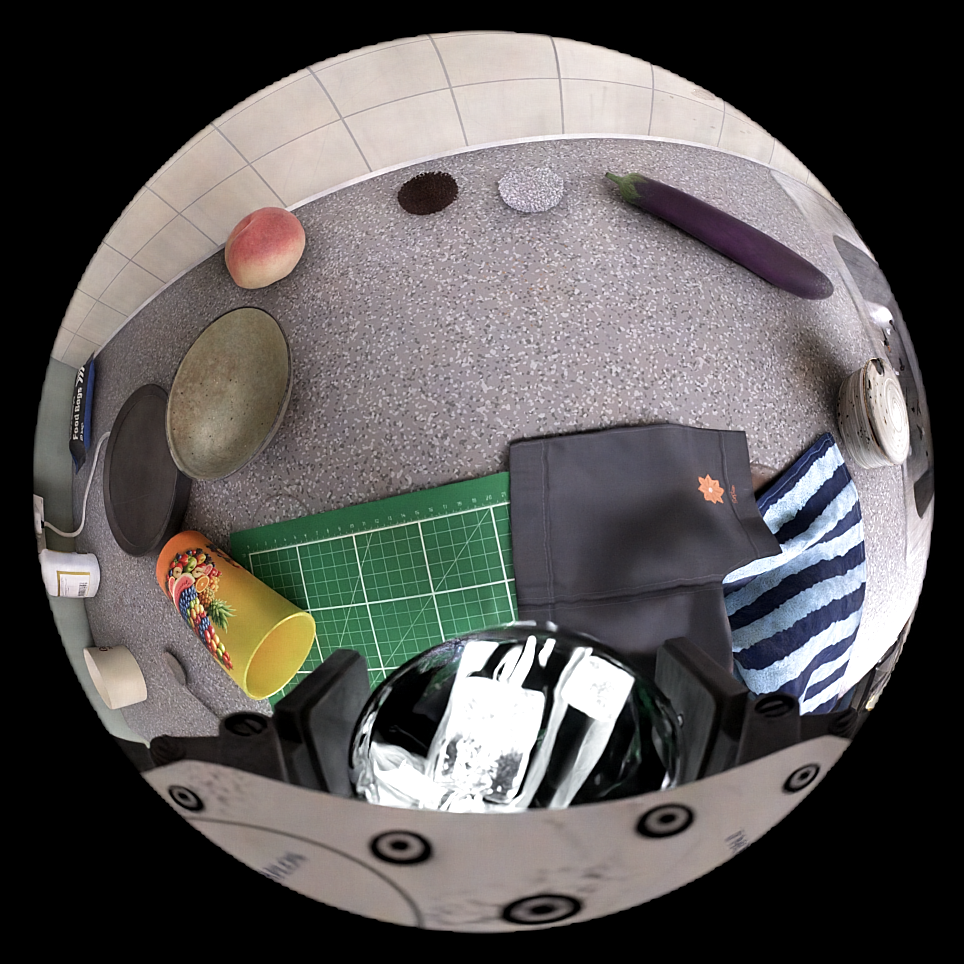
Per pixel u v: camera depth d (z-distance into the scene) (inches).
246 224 10.69
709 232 10.15
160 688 12.57
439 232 12.50
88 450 14.68
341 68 6.04
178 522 12.60
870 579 9.27
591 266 11.70
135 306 14.47
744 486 10.35
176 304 14.23
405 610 11.30
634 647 9.61
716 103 7.03
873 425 7.64
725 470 10.50
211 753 2.02
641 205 10.88
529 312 11.80
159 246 11.49
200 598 9.29
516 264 12.01
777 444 10.43
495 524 11.21
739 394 10.74
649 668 9.33
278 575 11.92
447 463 11.68
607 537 10.39
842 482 9.73
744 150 10.68
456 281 12.21
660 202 10.27
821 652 8.21
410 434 11.90
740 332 10.88
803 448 10.27
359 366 12.34
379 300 12.50
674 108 9.21
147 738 12.68
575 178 12.12
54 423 12.56
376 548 11.57
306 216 13.50
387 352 12.26
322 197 13.53
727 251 10.38
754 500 10.16
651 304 11.34
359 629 11.42
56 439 13.03
